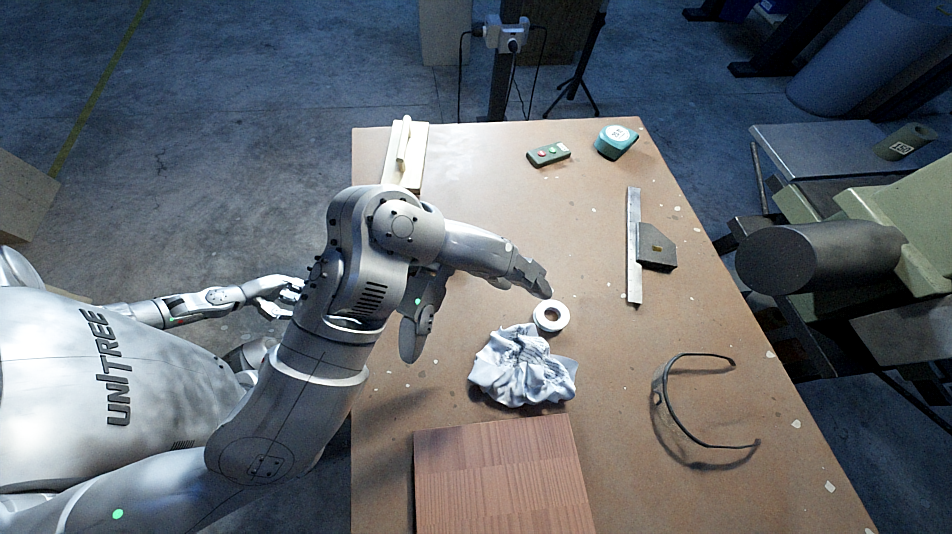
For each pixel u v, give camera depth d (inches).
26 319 10.60
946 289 20.45
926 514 47.58
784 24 86.73
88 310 12.50
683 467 18.37
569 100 82.70
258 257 60.14
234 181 67.78
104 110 74.85
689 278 24.07
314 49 90.12
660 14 110.49
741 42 105.25
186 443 13.57
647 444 18.80
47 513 7.71
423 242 8.53
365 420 18.51
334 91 82.58
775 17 87.74
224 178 67.98
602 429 19.03
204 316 22.91
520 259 11.26
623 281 23.62
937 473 50.18
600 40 100.83
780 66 94.35
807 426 19.78
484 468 17.14
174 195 65.31
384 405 18.93
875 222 22.96
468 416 18.92
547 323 21.10
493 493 16.66
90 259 58.02
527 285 12.18
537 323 21.73
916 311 22.05
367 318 8.53
